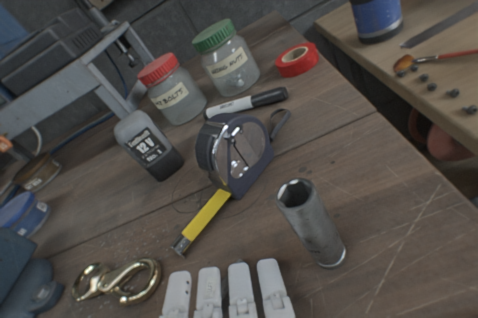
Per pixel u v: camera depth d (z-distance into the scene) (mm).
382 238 177
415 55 425
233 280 171
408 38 467
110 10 706
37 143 930
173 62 424
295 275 187
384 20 473
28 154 763
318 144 269
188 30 748
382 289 157
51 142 882
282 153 290
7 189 725
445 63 380
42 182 587
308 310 168
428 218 172
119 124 341
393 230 177
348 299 161
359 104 282
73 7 696
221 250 234
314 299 170
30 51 382
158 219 308
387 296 153
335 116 287
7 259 316
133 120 325
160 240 281
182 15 728
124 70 801
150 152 336
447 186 180
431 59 393
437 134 759
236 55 405
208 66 416
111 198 400
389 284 157
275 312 145
